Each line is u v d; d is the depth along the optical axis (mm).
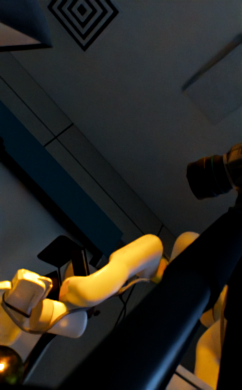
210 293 229
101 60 2736
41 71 2934
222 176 642
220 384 327
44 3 2690
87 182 2815
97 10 2573
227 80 2486
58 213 1948
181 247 1187
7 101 2666
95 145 3077
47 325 1001
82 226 2316
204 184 654
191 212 3068
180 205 3072
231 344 354
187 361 2621
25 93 2835
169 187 3029
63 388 123
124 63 2690
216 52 2463
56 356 2000
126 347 144
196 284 214
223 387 322
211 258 245
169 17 2462
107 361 135
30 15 1254
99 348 145
